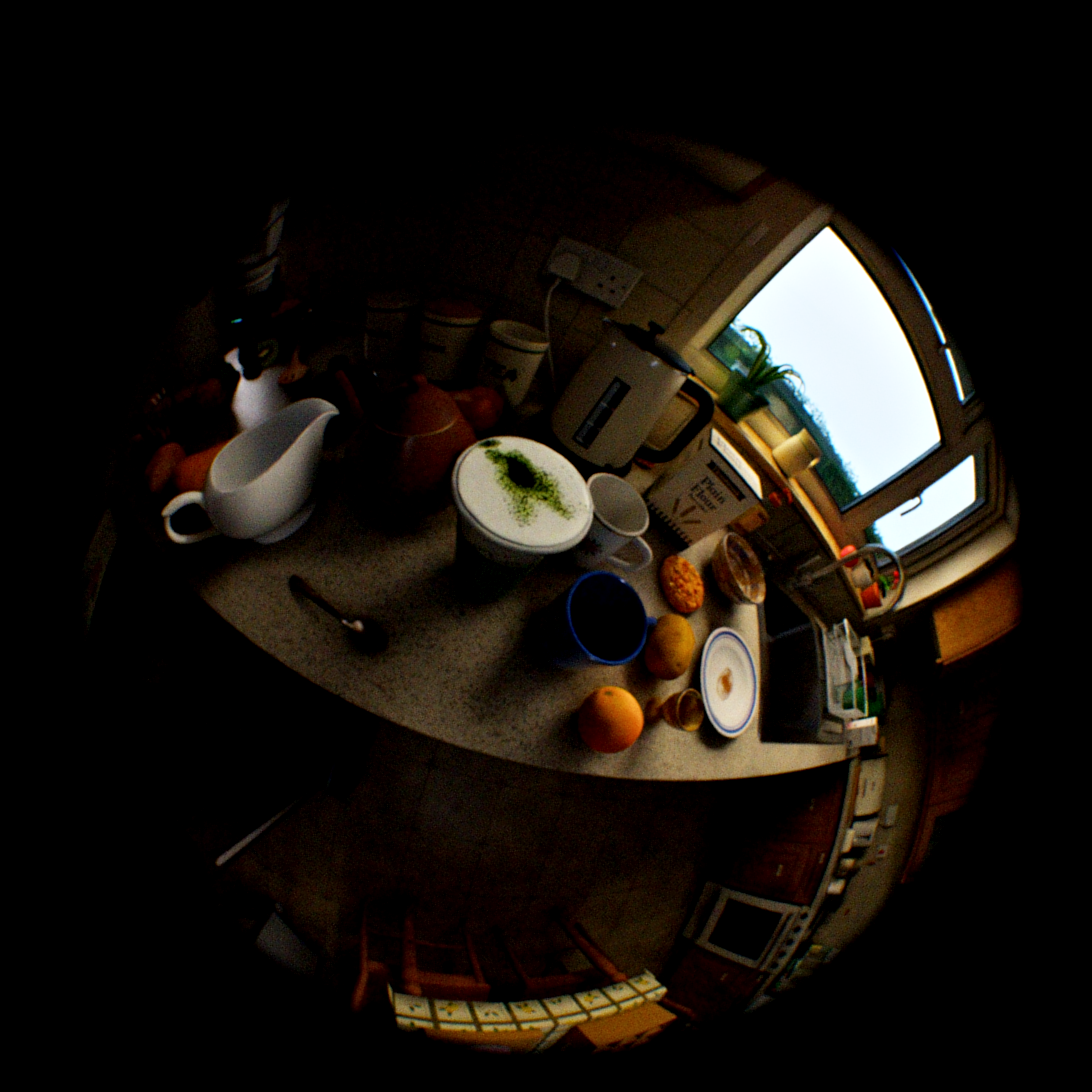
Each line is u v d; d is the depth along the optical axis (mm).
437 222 177
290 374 254
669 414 480
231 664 623
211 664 561
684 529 411
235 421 198
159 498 97
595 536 282
